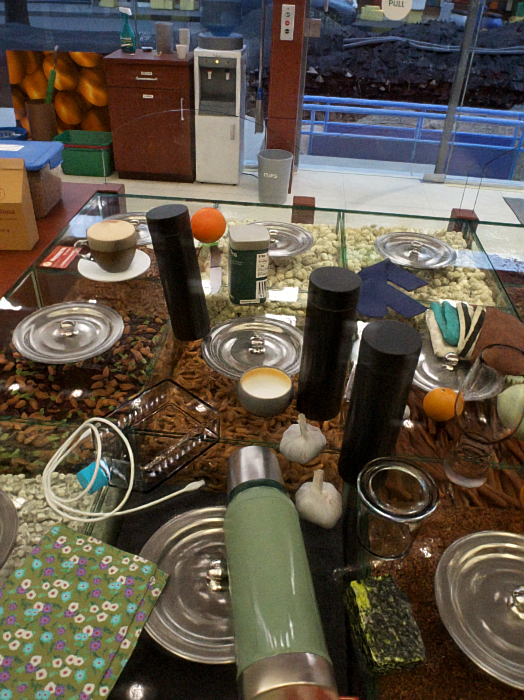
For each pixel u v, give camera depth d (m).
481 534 0.665
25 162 1.263
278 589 0.509
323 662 0.465
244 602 0.511
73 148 3.993
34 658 0.527
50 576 0.598
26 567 0.603
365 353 0.608
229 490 0.645
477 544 0.654
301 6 3.287
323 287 0.692
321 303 0.701
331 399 0.793
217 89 3.772
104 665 0.525
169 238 0.850
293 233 1.347
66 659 0.528
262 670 0.452
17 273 1.131
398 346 0.597
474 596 0.611
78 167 4.094
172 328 0.960
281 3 3.288
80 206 1.417
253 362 0.935
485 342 0.918
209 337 0.973
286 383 0.852
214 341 0.967
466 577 0.630
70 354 0.936
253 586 0.517
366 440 0.665
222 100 3.808
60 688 0.507
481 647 0.556
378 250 1.274
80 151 3.994
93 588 0.589
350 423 0.675
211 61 3.580
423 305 1.084
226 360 0.939
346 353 0.755
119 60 3.559
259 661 0.460
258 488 0.615
